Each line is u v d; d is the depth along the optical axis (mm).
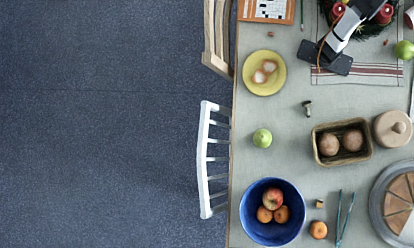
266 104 1630
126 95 2519
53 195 2576
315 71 1599
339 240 1556
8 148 2650
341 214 1560
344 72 1570
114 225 2495
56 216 2567
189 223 2415
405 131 1447
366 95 1563
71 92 2586
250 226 1571
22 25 2674
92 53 2572
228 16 1708
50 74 2618
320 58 1531
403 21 1550
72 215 2547
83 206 2537
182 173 2436
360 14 1259
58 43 2618
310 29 1612
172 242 2427
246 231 1526
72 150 2566
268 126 1624
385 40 1546
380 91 1555
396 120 1454
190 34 2465
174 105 2463
